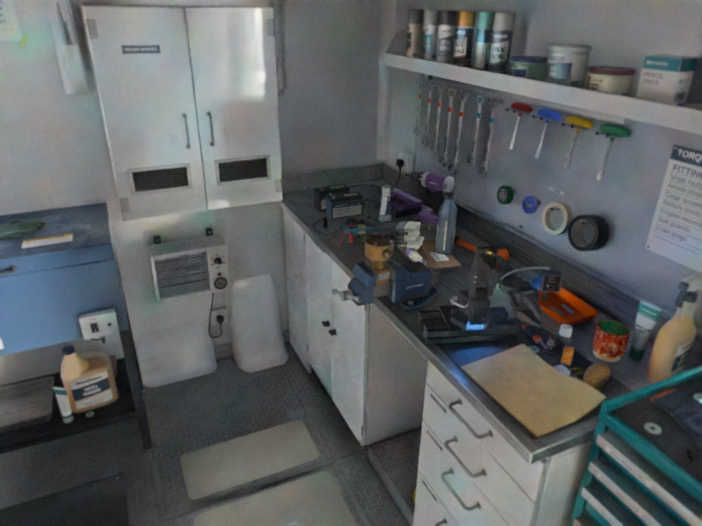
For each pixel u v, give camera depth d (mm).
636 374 1383
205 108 2079
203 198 2219
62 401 2143
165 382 2721
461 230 2242
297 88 2490
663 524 1020
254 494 2114
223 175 2228
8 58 1991
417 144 2487
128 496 2100
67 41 1988
